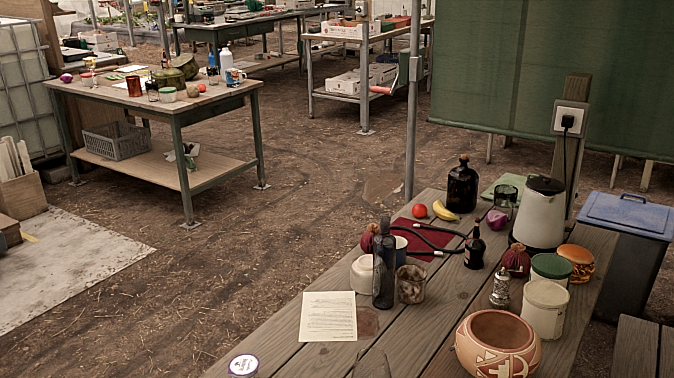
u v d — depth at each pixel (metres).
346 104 5.999
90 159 3.850
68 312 2.641
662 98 1.750
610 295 2.415
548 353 1.271
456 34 2.058
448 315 1.408
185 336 2.463
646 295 2.326
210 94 3.348
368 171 4.211
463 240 1.769
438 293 1.497
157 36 9.492
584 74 1.746
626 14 1.718
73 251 3.167
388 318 1.401
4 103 3.664
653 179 3.963
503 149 4.597
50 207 3.718
